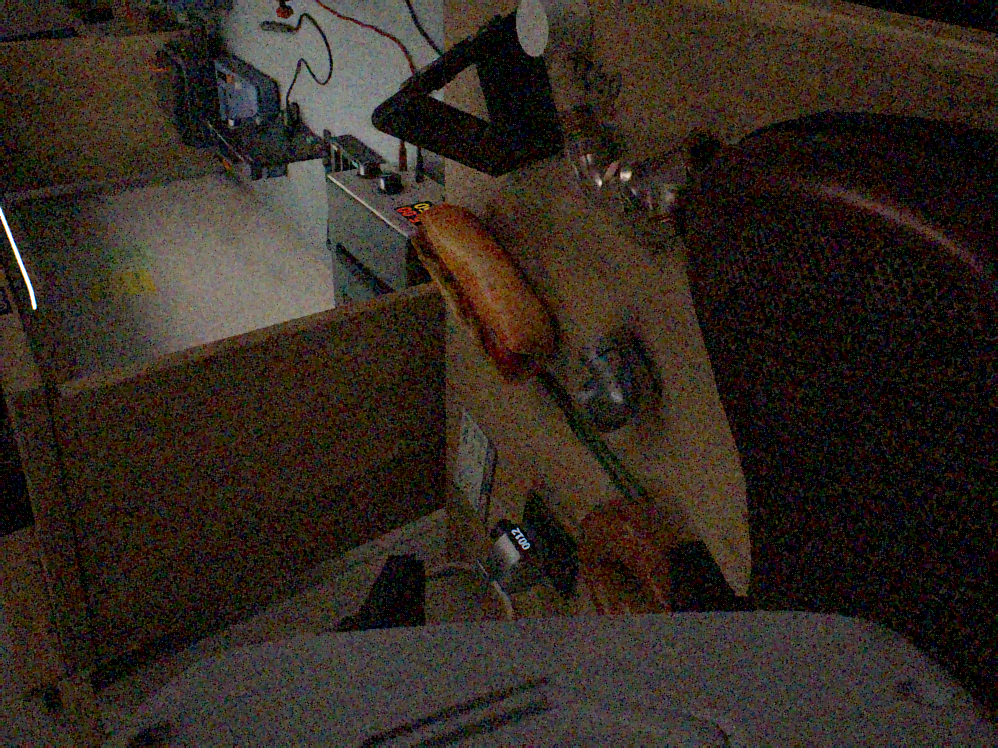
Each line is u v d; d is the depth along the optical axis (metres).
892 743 0.090
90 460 0.657
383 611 0.156
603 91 0.514
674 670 0.104
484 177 0.650
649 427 0.543
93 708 0.612
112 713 0.712
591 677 0.102
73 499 0.660
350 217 0.939
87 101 1.550
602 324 0.563
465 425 0.758
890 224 0.282
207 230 1.494
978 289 0.262
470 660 0.108
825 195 0.302
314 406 0.757
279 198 1.475
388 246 0.871
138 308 1.258
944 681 0.104
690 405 0.506
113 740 0.098
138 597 0.721
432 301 0.794
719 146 0.441
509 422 0.694
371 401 0.792
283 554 0.793
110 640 0.720
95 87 1.549
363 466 0.812
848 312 0.286
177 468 0.701
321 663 0.109
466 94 0.647
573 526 0.643
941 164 0.296
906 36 0.351
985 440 0.259
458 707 0.097
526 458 0.682
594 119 0.502
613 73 0.503
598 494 0.607
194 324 1.226
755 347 0.323
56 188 1.616
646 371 0.520
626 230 0.523
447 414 0.788
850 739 0.090
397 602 0.163
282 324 0.728
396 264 0.863
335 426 0.778
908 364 0.271
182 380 0.677
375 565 0.855
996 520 0.263
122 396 0.654
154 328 1.213
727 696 0.098
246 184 1.617
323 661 0.110
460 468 0.785
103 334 1.194
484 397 0.721
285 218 1.470
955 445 0.264
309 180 1.336
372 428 0.803
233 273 1.363
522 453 0.686
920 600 0.286
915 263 0.275
